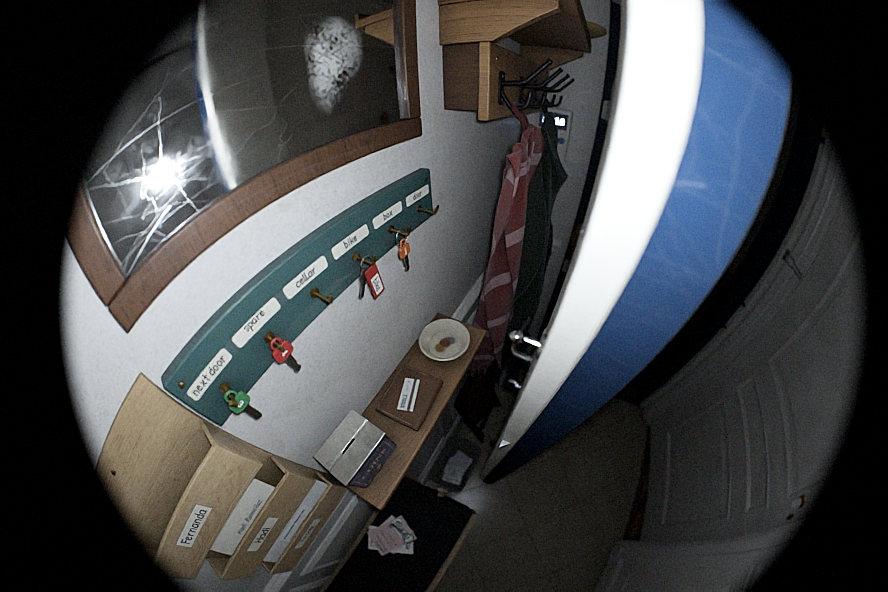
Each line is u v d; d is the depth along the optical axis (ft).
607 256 0.419
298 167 0.584
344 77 0.570
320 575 1.337
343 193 0.848
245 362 0.618
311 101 0.527
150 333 0.326
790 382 1.266
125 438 0.188
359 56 0.561
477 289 2.710
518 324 3.112
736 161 0.190
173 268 0.342
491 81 0.941
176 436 0.384
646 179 0.298
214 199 0.411
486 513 3.656
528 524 3.467
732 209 0.237
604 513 3.419
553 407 0.882
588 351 0.602
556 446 4.480
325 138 0.642
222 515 0.423
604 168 0.355
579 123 2.199
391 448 1.258
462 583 2.702
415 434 1.388
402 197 1.089
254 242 0.596
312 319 0.854
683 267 0.347
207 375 0.488
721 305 2.868
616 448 4.309
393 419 1.424
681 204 0.287
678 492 2.659
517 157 1.037
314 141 0.613
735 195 0.221
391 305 1.422
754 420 1.744
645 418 4.643
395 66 0.711
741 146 0.170
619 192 0.335
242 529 0.555
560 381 0.756
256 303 0.617
